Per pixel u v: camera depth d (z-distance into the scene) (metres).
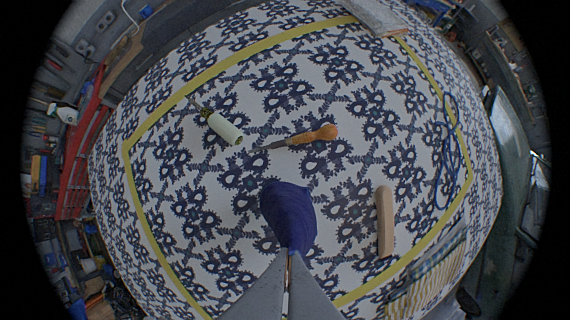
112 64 0.371
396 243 0.294
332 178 0.320
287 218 0.168
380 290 0.278
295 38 0.364
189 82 0.362
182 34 0.535
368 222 0.305
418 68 0.344
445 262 0.228
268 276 0.087
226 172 0.330
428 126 0.322
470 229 0.267
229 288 0.297
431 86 0.336
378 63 0.348
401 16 0.381
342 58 0.352
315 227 0.227
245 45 0.368
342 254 0.299
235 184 0.326
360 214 0.308
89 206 0.997
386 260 0.290
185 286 0.298
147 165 0.341
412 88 0.336
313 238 0.208
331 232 0.307
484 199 0.272
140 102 0.369
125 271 0.301
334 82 0.344
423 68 0.344
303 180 0.322
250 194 0.322
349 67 0.348
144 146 0.348
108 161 0.355
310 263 0.300
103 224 0.327
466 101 0.325
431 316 0.797
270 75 0.352
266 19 0.381
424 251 0.283
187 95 0.357
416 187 0.307
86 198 0.764
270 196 0.248
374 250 0.296
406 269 0.281
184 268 0.306
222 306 0.289
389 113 0.330
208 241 0.313
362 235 0.302
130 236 0.319
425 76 0.340
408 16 0.383
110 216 0.330
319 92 0.342
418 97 0.333
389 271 0.285
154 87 0.371
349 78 0.344
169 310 0.281
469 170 0.297
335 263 0.298
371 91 0.338
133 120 0.363
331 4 0.386
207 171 0.332
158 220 0.323
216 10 0.480
